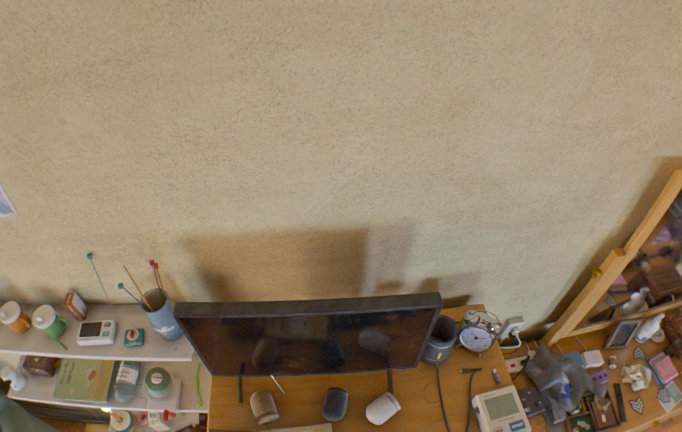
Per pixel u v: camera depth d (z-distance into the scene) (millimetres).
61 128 633
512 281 1172
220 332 765
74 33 518
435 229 948
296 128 708
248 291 1048
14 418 1286
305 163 766
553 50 635
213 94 639
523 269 1132
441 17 584
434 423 895
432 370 1007
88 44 537
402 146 762
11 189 709
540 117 741
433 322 793
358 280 1062
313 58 616
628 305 1324
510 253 1062
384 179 817
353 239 940
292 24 571
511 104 714
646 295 1294
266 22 564
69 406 1721
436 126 736
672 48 633
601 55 645
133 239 861
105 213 795
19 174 686
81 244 854
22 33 495
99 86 592
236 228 872
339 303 746
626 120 763
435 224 935
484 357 1030
